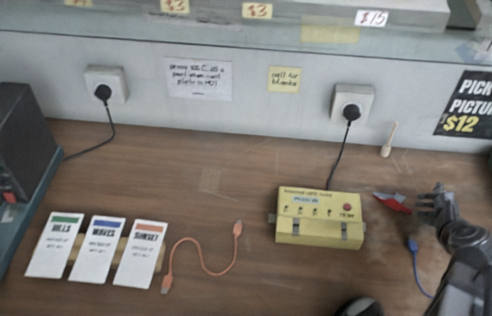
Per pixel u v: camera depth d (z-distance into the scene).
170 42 0.956
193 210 0.985
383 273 0.890
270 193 1.019
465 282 0.601
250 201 1.004
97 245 0.889
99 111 1.138
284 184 1.037
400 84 0.972
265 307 0.840
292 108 1.060
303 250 0.922
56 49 0.999
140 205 0.992
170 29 0.920
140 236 0.904
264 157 1.093
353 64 0.945
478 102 0.983
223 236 0.942
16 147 0.881
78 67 1.033
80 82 1.068
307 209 0.937
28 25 0.950
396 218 0.978
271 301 0.848
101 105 1.120
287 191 0.968
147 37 0.941
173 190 1.021
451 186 1.040
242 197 1.011
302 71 0.973
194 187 1.028
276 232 0.904
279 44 0.920
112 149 1.104
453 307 0.544
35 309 0.832
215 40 0.929
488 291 0.541
